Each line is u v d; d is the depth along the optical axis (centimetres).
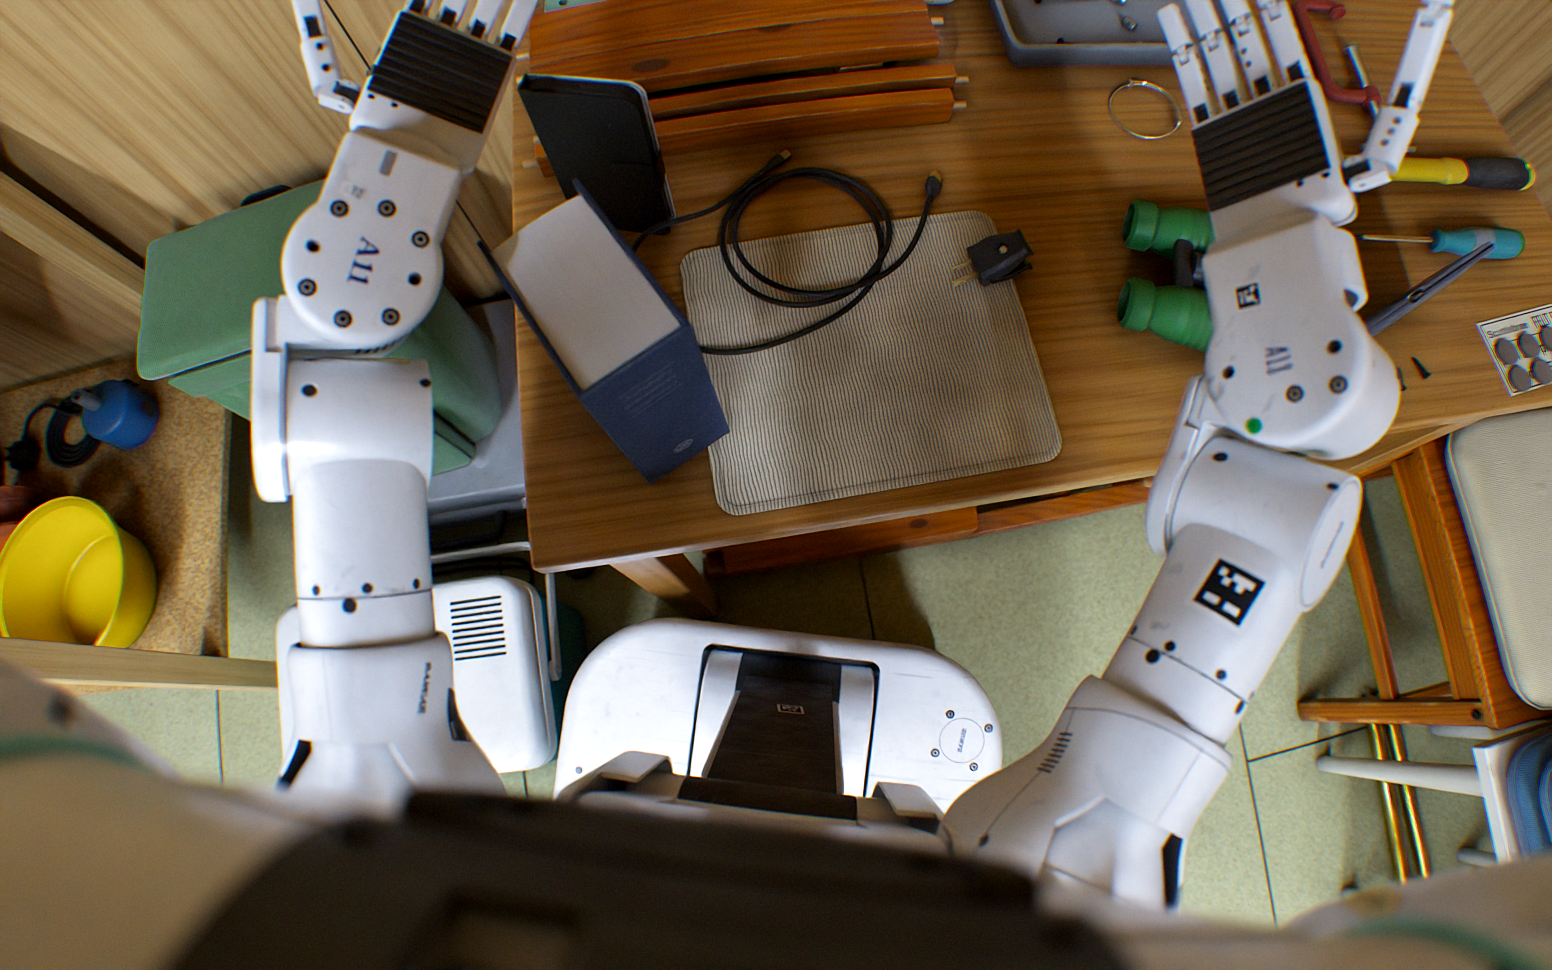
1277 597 35.0
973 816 38.5
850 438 57.9
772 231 62.8
